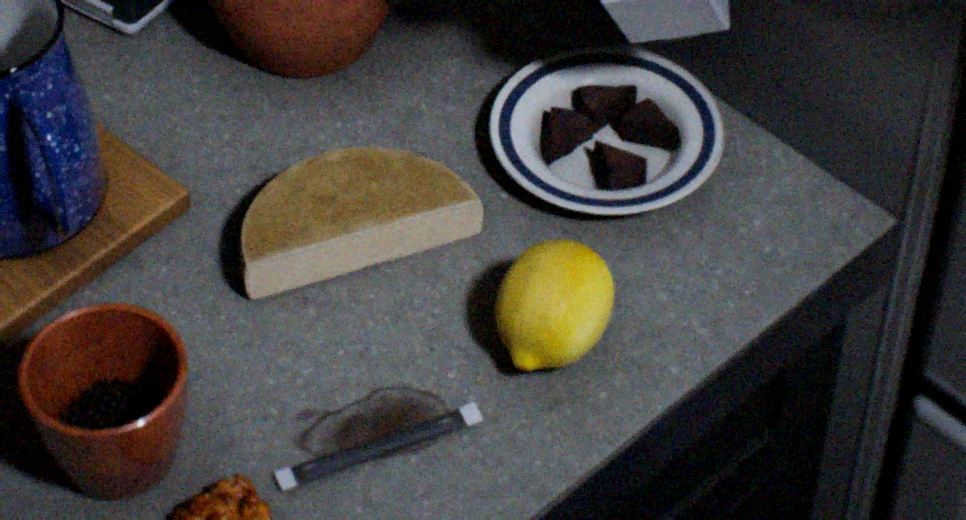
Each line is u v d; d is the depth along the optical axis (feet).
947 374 4.396
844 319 4.317
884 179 4.260
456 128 4.272
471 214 4.023
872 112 4.193
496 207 4.114
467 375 3.822
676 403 3.761
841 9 4.121
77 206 3.986
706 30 3.883
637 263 3.998
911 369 4.550
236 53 4.454
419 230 3.999
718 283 3.955
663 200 4.024
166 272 4.024
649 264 3.995
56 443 3.516
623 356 3.840
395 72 4.395
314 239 3.940
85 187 3.988
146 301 3.974
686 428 3.832
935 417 4.506
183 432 3.753
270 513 3.606
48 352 3.644
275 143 4.260
